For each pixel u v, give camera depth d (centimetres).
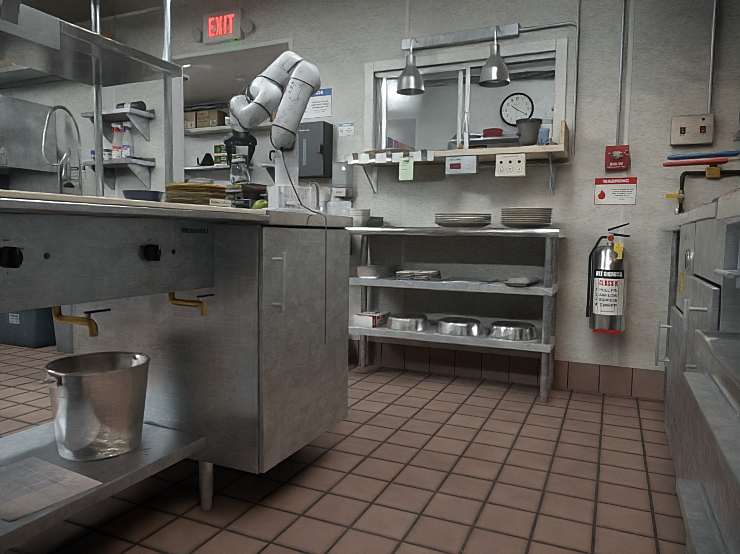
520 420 249.7
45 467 138.8
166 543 147.4
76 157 450.6
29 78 460.4
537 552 145.6
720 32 264.3
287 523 158.3
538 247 305.2
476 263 320.1
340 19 345.8
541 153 280.5
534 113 542.9
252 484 182.6
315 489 180.0
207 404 161.7
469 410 263.0
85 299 119.5
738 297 112.2
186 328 163.2
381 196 341.9
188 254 147.8
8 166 414.0
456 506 169.7
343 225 191.6
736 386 75.5
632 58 280.3
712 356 94.1
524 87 545.3
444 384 308.0
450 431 234.4
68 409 140.7
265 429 155.2
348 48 344.8
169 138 166.4
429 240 330.9
